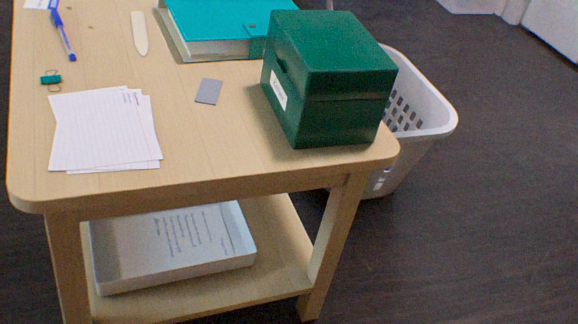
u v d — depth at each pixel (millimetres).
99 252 900
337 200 802
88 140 627
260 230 1008
